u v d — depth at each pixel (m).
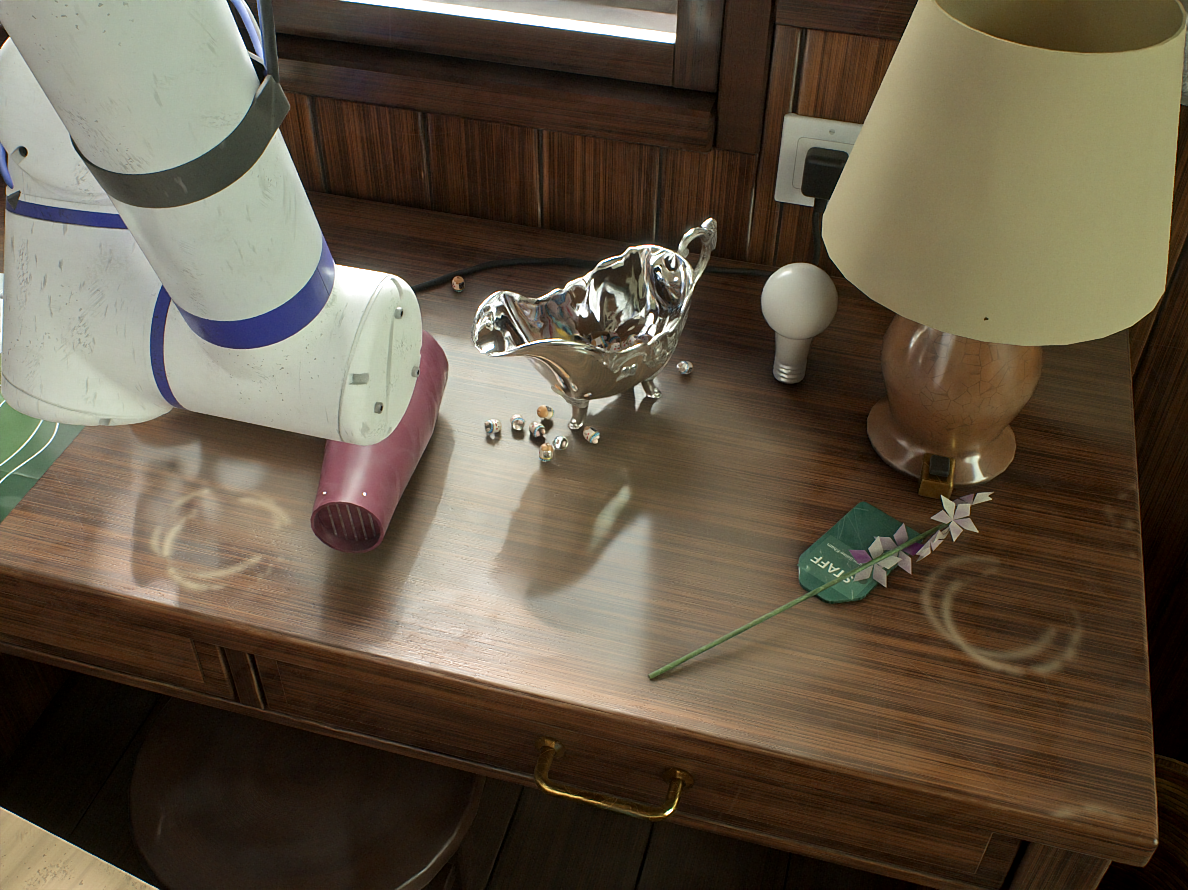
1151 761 0.758
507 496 0.919
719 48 1.054
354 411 0.686
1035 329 0.761
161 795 1.093
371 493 0.837
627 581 0.860
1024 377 0.875
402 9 1.111
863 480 0.937
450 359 1.037
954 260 0.754
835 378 1.025
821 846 0.853
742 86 1.052
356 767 1.117
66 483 0.923
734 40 1.027
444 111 1.132
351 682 0.871
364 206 1.210
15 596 0.918
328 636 0.821
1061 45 0.837
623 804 0.818
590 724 0.789
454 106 1.125
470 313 1.084
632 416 0.987
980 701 0.789
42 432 0.964
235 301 0.626
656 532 0.894
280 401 0.693
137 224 0.581
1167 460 1.188
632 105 1.079
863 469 0.946
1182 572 1.275
